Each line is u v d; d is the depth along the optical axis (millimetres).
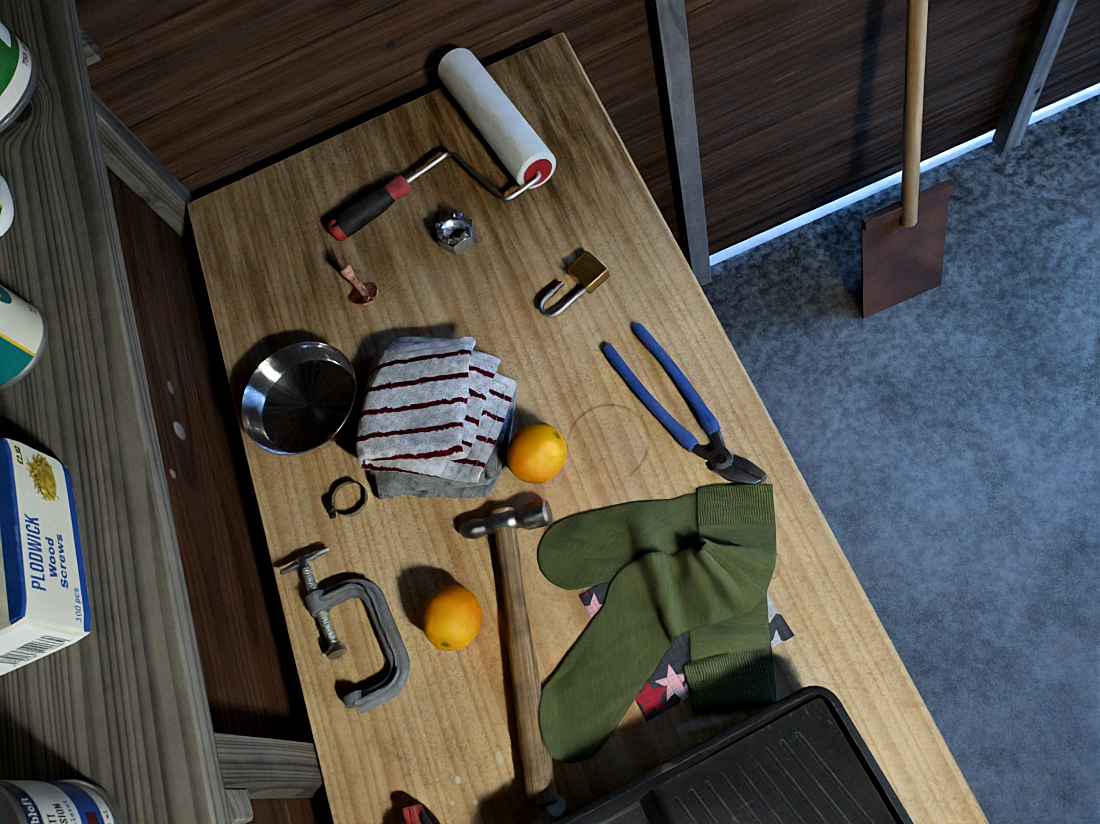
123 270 613
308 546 1066
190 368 1209
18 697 494
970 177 2028
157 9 1104
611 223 1151
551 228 1166
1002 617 1673
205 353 1274
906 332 1921
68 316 590
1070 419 1783
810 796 818
